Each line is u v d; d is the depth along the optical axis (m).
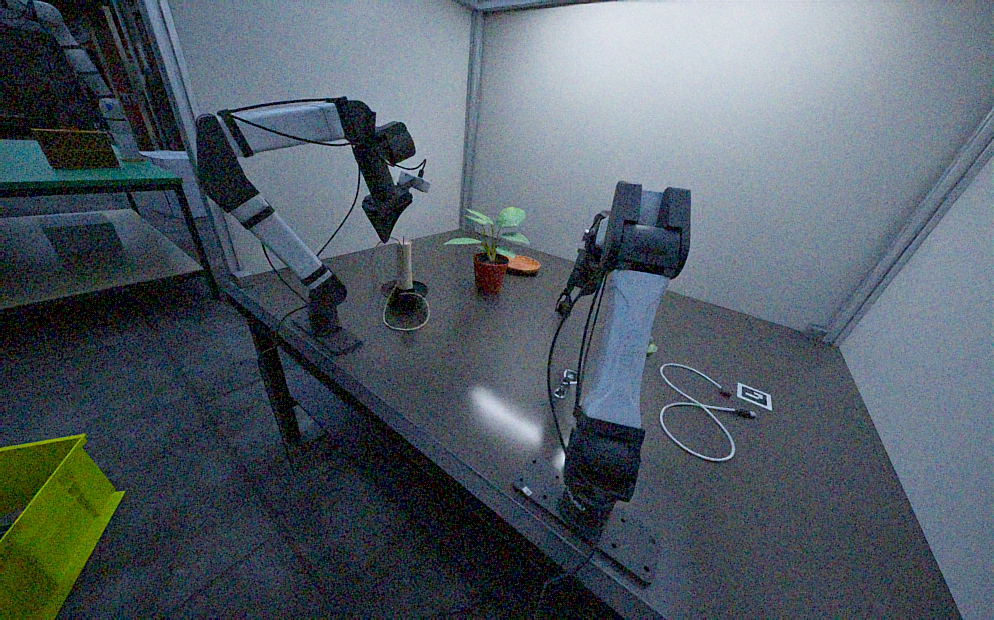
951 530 0.447
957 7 0.693
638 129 1.111
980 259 0.610
